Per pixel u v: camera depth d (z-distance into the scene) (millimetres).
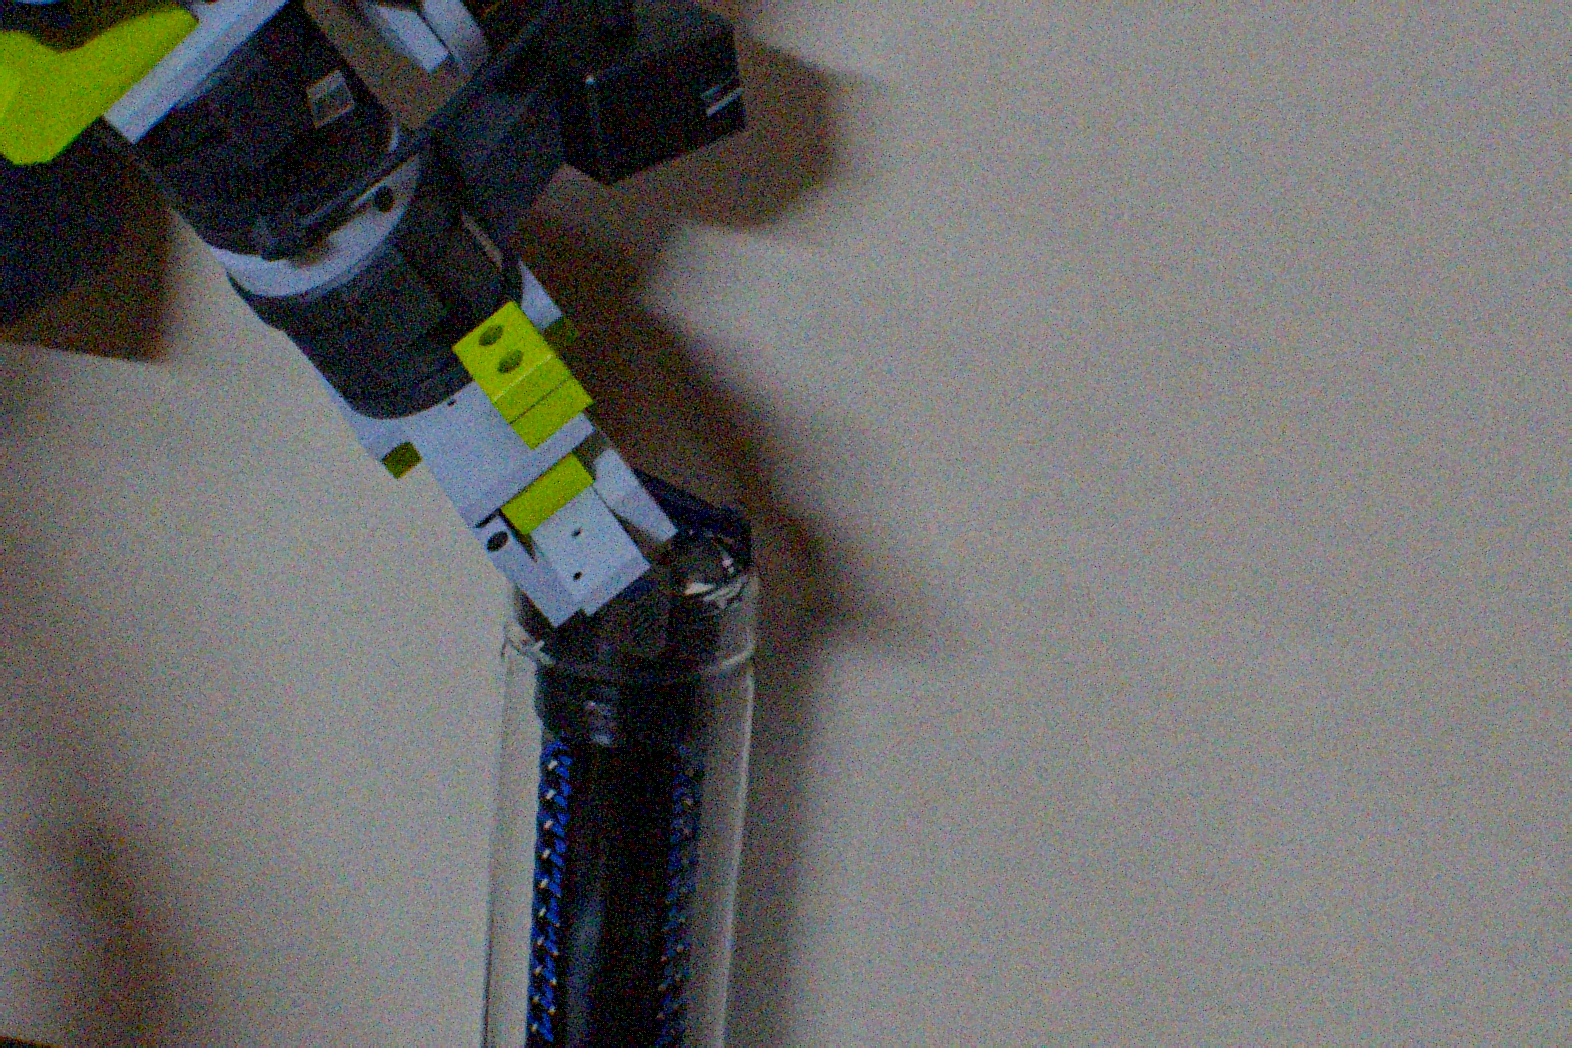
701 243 1189
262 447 1251
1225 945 1214
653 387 1208
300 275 1036
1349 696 1178
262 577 1266
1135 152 1144
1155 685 1194
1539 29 1102
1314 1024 1214
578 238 1200
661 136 1070
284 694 1277
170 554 1272
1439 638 1165
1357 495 1158
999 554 1194
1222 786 1198
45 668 1298
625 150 1065
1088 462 1177
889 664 1215
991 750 1215
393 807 1279
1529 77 1107
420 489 1240
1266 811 1197
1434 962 1197
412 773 1273
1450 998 1199
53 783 1311
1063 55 1141
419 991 1298
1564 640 1155
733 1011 1268
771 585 1218
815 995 1258
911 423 1189
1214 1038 1225
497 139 1067
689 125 1074
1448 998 1200
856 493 1201
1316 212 1135
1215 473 1168
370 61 1200
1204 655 1186
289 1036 1317
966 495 1191
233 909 1307
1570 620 1152
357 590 1258
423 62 1023
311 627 1266
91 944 1327
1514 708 1165
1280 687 1183
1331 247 1137
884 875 1238
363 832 1285
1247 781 1195
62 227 1162
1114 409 1170
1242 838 1202
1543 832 1175
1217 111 1134
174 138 1000
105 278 1247
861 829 1236
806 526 1209
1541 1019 1194
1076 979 1232
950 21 1147
